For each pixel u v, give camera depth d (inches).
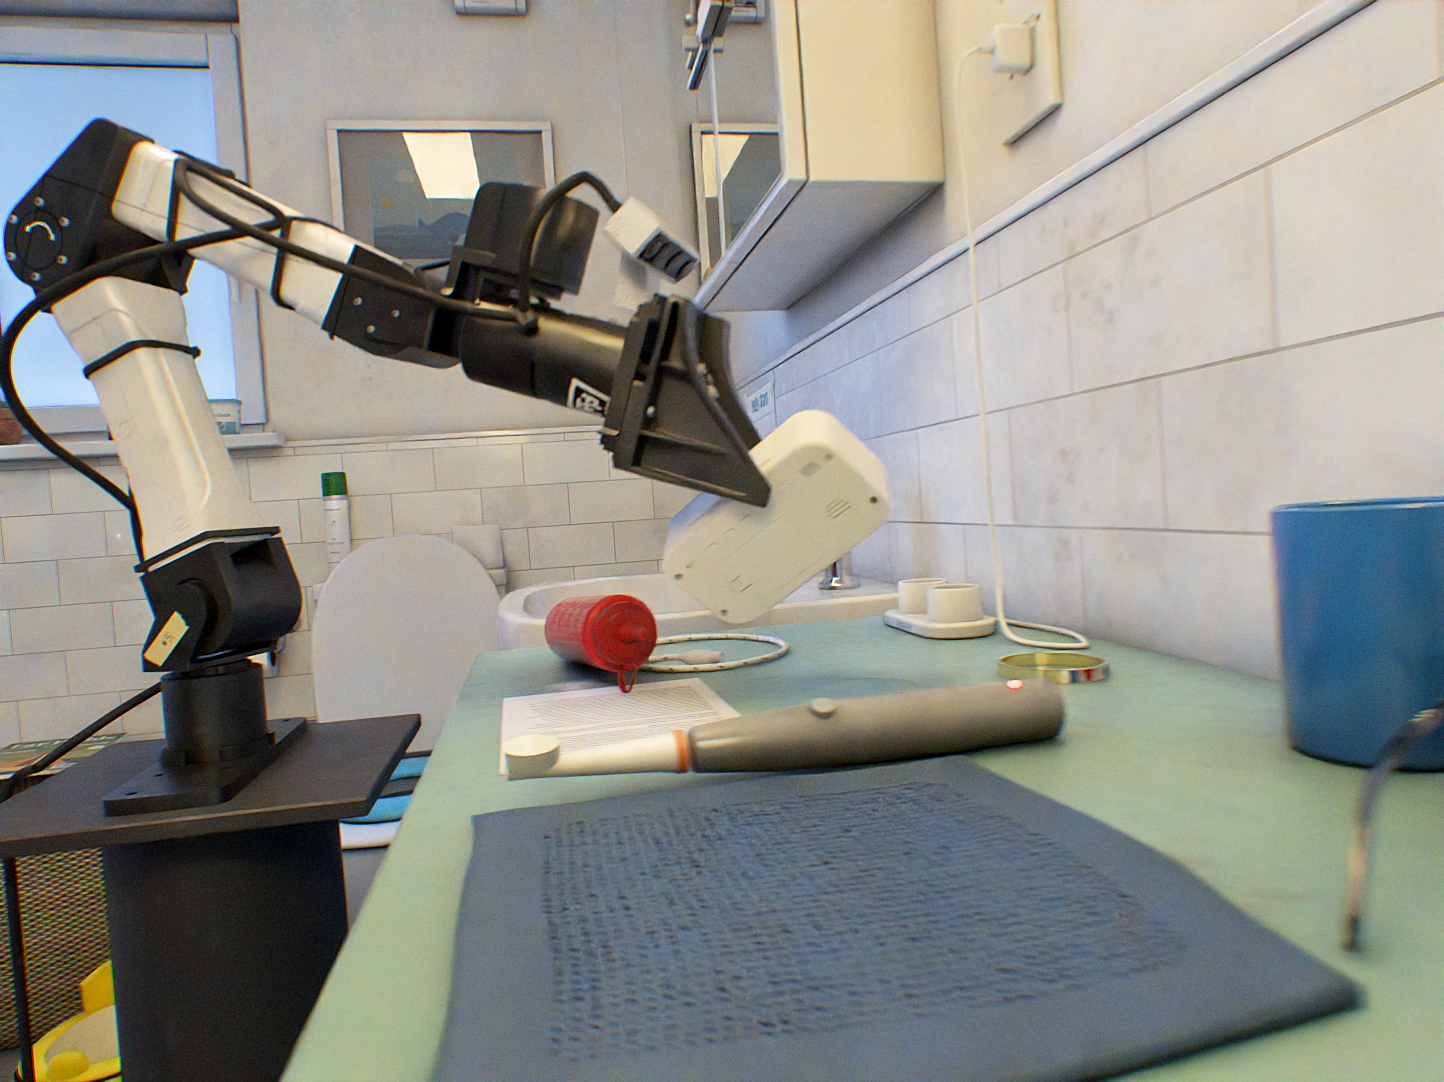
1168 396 23.18
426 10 85.47
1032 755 15.85
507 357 21.84
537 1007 8.46
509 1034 8.04
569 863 11.92
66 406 84.05
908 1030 7.72
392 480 84.80
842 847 11.95
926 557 38.90
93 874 67.76
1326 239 18.21
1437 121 15.83
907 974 8.70
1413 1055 7.25
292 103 83.43
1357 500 15.98
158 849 22.78
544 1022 8.22
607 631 23.02
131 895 22.99
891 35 35.92
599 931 9.99
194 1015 22.93
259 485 82.65
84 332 24.65
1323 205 18.22
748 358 72.24
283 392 83.71
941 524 37.18
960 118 28.66
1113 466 25.65
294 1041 24.04
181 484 24.30
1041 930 9.36
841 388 48.13
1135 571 25.01
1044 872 10.69
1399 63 16.44
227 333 87.80
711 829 12.91
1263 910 9.76
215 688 24.46
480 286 22.24
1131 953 8.78
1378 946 8.89
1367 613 13.69
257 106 82.88
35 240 24.09
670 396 20.64
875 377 43.21
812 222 40.89
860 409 45.53
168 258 26.42
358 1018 8.83
